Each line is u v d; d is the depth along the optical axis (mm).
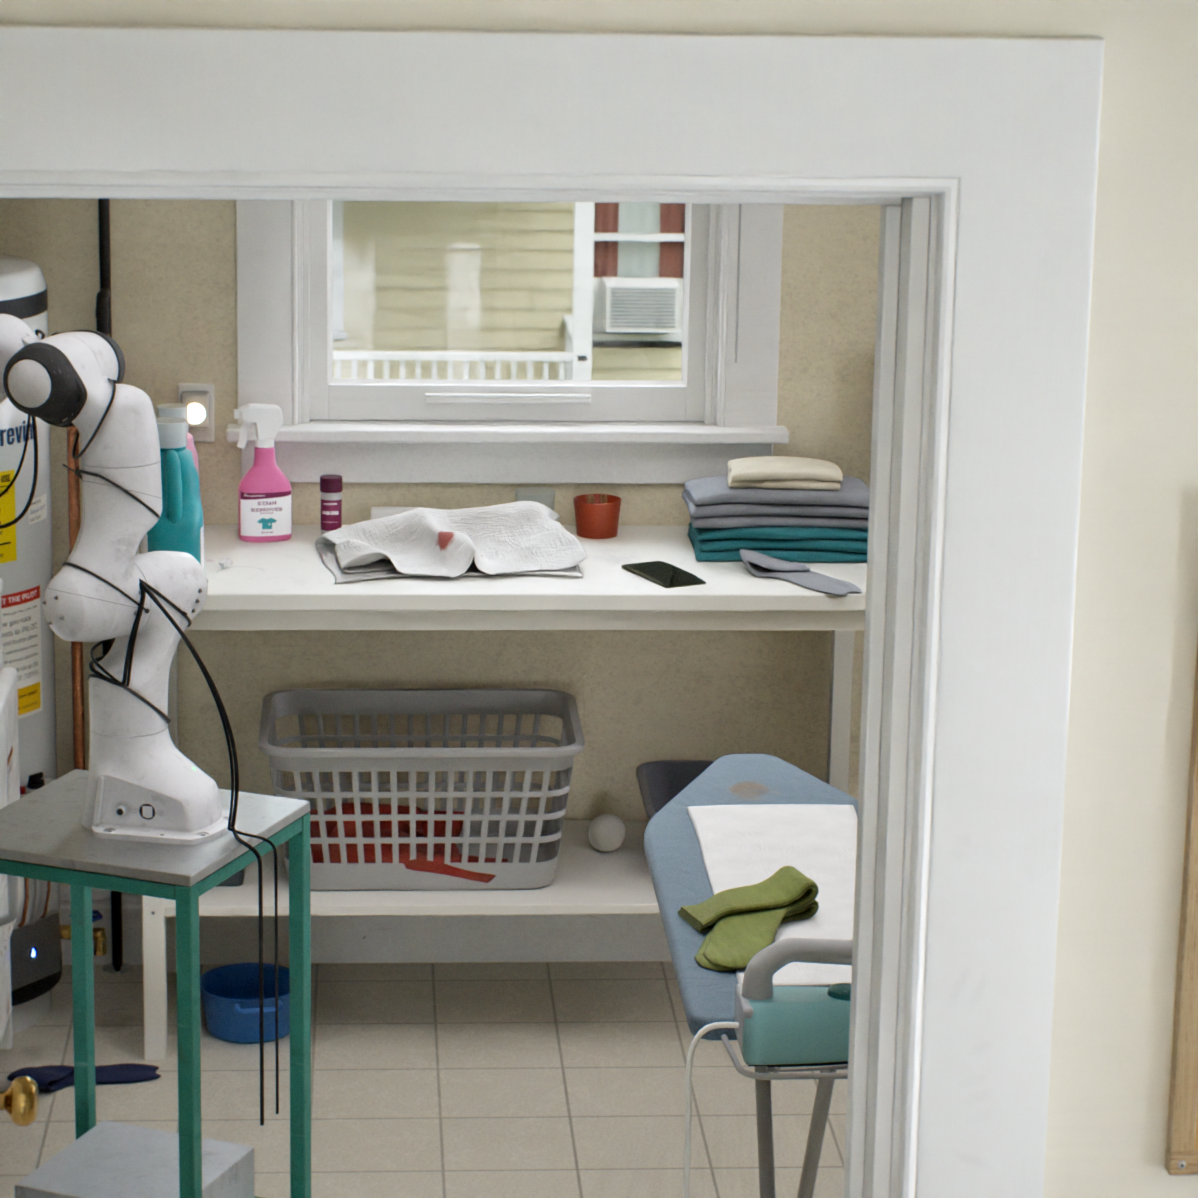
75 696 6289
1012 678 2559
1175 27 2468
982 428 2511
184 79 2412
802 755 6679
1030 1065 2636
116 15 2418
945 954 2610
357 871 6202
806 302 6460
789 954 3929
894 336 2559
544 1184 5677
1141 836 2618
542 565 6144
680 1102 6035
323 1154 5784
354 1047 6266
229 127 2422
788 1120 5963
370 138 2430
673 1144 5851
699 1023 4036
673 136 2444
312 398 6472
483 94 2428
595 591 6013
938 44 2440
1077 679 2584
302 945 4949
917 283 2504
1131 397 2533
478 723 6621
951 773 2574
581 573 6132
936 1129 2644
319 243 6401
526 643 6588
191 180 2429
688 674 6624
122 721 4726
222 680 6567
